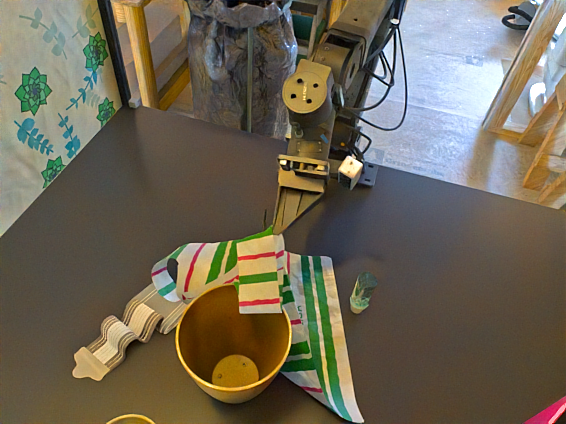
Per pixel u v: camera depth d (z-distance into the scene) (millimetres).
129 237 861
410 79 2934
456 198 991
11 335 718
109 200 918
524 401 705
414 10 3614
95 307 760
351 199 967
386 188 997
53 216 882
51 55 846
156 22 2232
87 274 801
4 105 770
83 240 849
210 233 881
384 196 980
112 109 1090
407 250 886
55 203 904
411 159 2411
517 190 2309
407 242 900
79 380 680
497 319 798
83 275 799
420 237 911
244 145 1059
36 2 779
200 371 653
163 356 713
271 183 982
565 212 986
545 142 2185
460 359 744
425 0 3754
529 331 787
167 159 1010
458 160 2433
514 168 2421
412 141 2513
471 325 787
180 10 2324
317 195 658
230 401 595
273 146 1064
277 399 681
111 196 926
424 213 955
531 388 720
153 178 968
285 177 644
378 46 819
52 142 913
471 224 944
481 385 717
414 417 678
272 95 1917
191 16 1771
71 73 914
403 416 678
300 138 646
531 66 2296
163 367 701
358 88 867
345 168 616
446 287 836
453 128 2618
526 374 735
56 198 912
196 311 621
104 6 935
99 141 1033
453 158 2441
